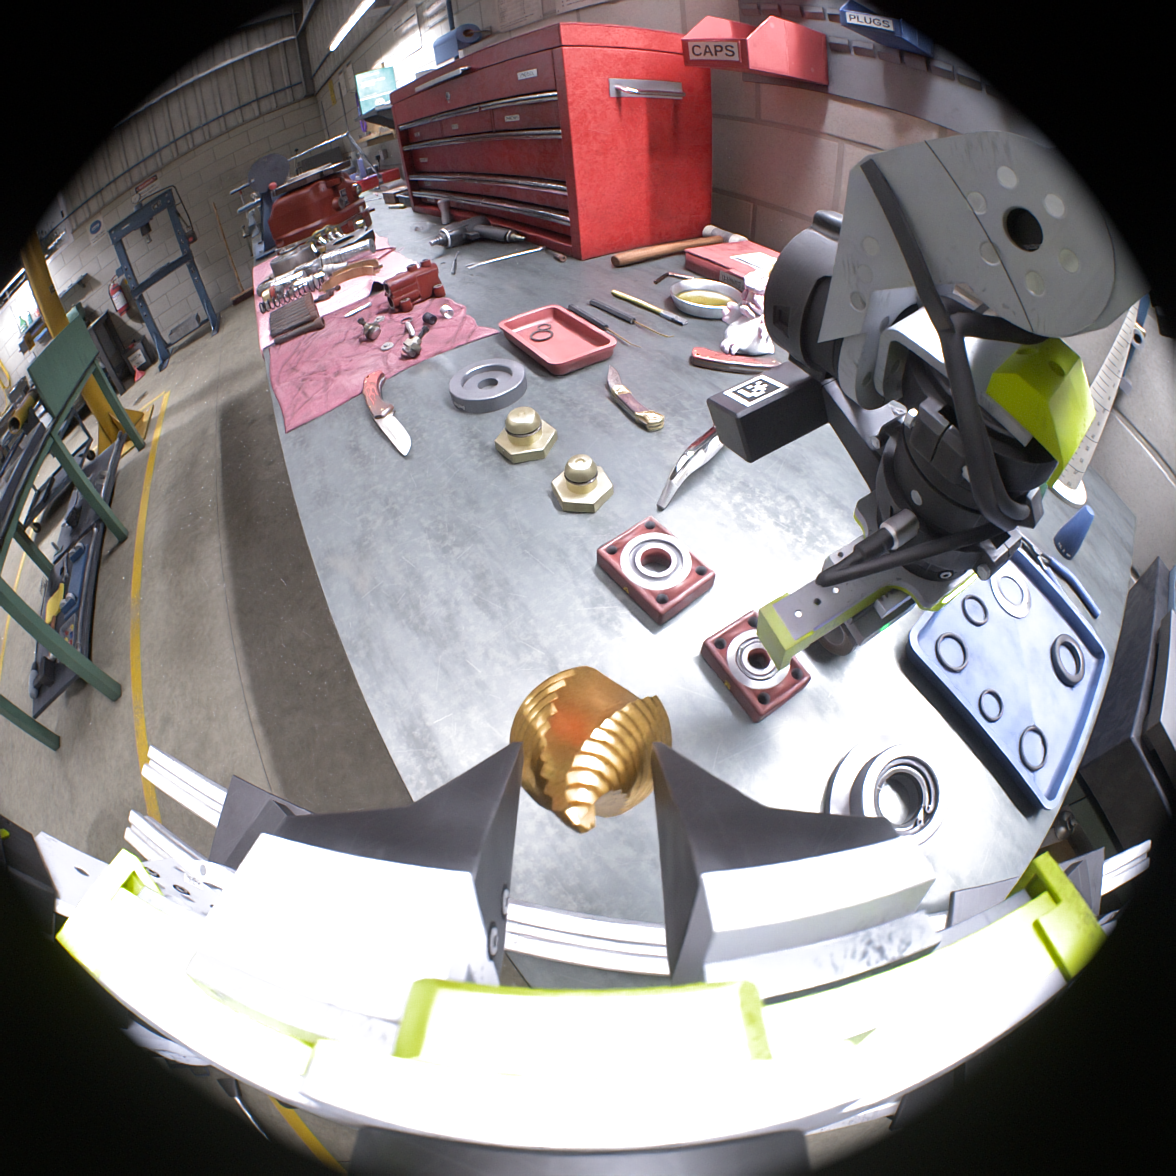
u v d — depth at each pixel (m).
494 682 0.344
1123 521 0.375
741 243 0.756
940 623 0.333
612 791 0.103
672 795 0.092
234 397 2.495
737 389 0.217
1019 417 0.093
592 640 0.358
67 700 1.302
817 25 0.342
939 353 0.111
